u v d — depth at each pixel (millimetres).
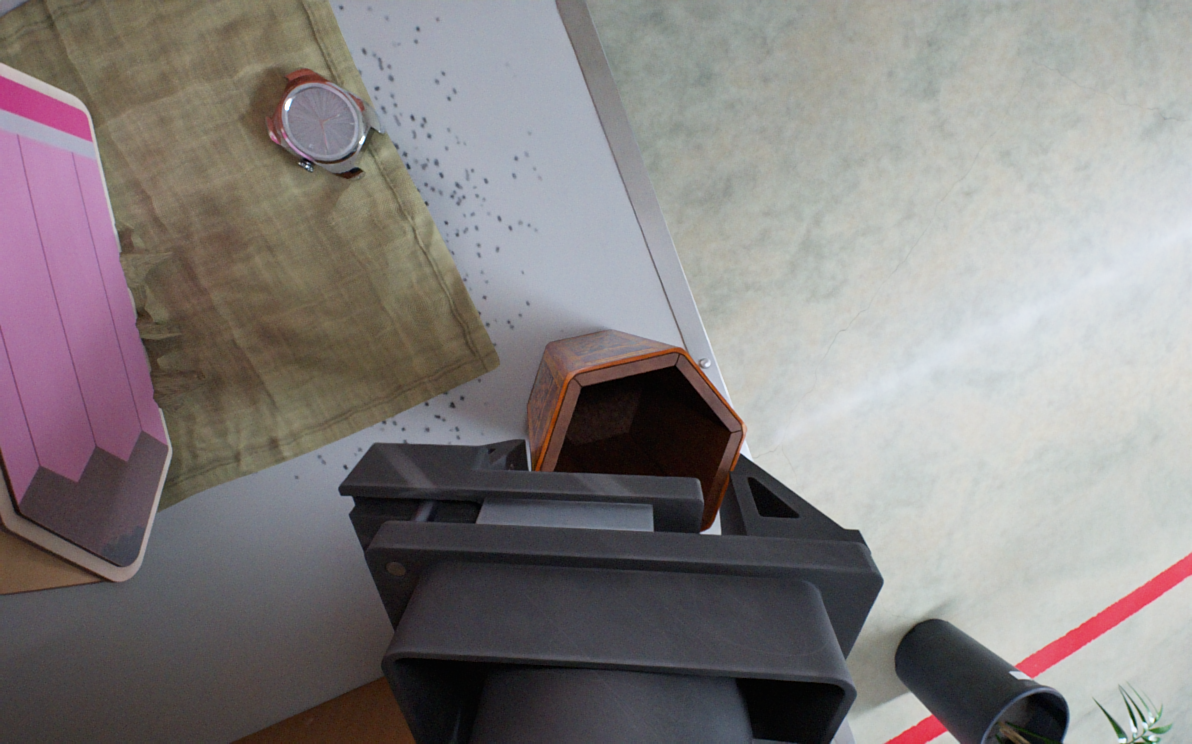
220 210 199
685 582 90
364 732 216
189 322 204
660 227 238
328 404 221
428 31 205
